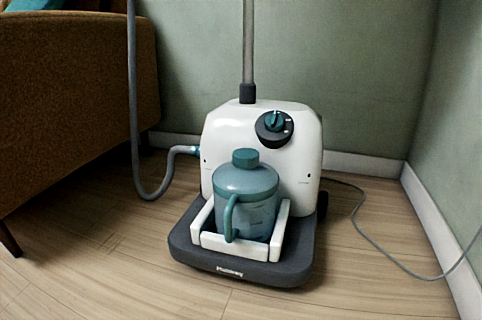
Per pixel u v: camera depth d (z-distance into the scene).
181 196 0.770
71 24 0.499
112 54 0.663
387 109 0.786
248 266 0.430
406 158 0.838
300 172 0.509
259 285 0.481
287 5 0.729
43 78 0.461
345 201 0.749
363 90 0.784
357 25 0.696
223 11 0.792
